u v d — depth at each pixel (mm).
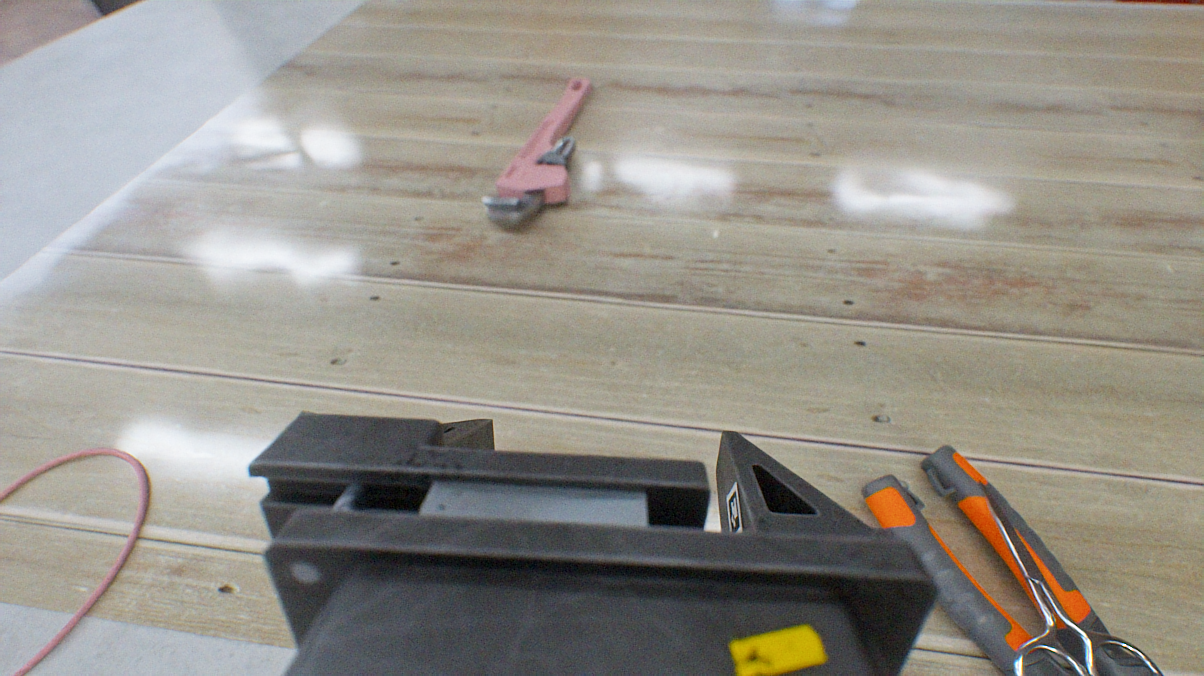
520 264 400
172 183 477
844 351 342
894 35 706
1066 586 226
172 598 245
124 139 533
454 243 418
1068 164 490
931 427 304
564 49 680
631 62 652
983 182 471
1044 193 459
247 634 235
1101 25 727
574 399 318
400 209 449
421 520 80
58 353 344
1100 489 278
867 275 390
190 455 294
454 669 63
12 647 233
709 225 431
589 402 316
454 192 465
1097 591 245
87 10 2929
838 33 712
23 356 343
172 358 341
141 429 306
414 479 91
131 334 355
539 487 91
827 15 759
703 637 68
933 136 526
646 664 64
